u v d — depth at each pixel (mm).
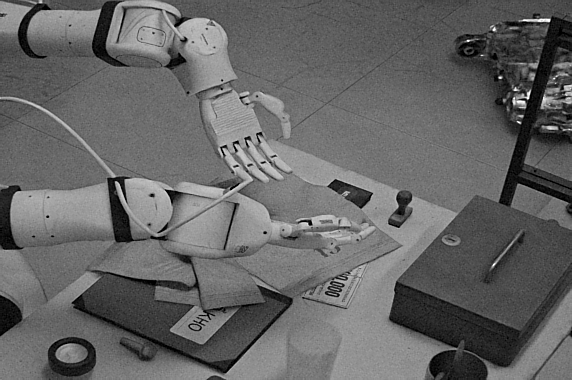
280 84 3394
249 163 1708
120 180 1381
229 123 1704
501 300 1547
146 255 1677
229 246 1417
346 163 3103
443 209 1833
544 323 1637
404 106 3343
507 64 3176
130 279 1638
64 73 3370
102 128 3160
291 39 3606
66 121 3176
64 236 1413
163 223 1384
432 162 3132
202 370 1525
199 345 1543
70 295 1622
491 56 3388
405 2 3853
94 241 2784
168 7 1658
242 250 1438
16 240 1416
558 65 3171
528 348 1595
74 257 2733
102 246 2771
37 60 3419
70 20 1699
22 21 1727
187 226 1391
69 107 3231
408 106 3344
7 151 3049
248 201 1438
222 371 1524
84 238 1412
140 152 3083
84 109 3228
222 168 3049
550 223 1687
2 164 3003
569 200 2319
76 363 1462
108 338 1560
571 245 1649
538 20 3371
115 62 1693
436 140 3216
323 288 1663
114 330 1573
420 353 1576
